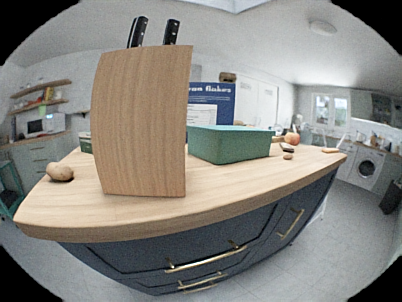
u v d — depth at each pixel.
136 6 0.335
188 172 0.267
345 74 1.263
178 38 1.181
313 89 2.596
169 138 0.153
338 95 2.139
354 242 0.578
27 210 0.075
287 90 2.809
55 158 0.949
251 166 0.313
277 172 0.279
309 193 0.405
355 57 0.622
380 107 1.250
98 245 0.131
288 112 3.036
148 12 0.496
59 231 0.083
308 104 2.860
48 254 0.331
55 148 0.929
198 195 0.188
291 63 1.630
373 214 0.842
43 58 0.549
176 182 0.172
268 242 0.409
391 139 1.188
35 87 0.701
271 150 0.489
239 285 0.482
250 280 0.518
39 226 0.067
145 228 0.132
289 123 3.171
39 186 0.139
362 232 0.653
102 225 0.109
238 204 0.183
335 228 0.880
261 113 2.652
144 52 0.112
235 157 0.330
